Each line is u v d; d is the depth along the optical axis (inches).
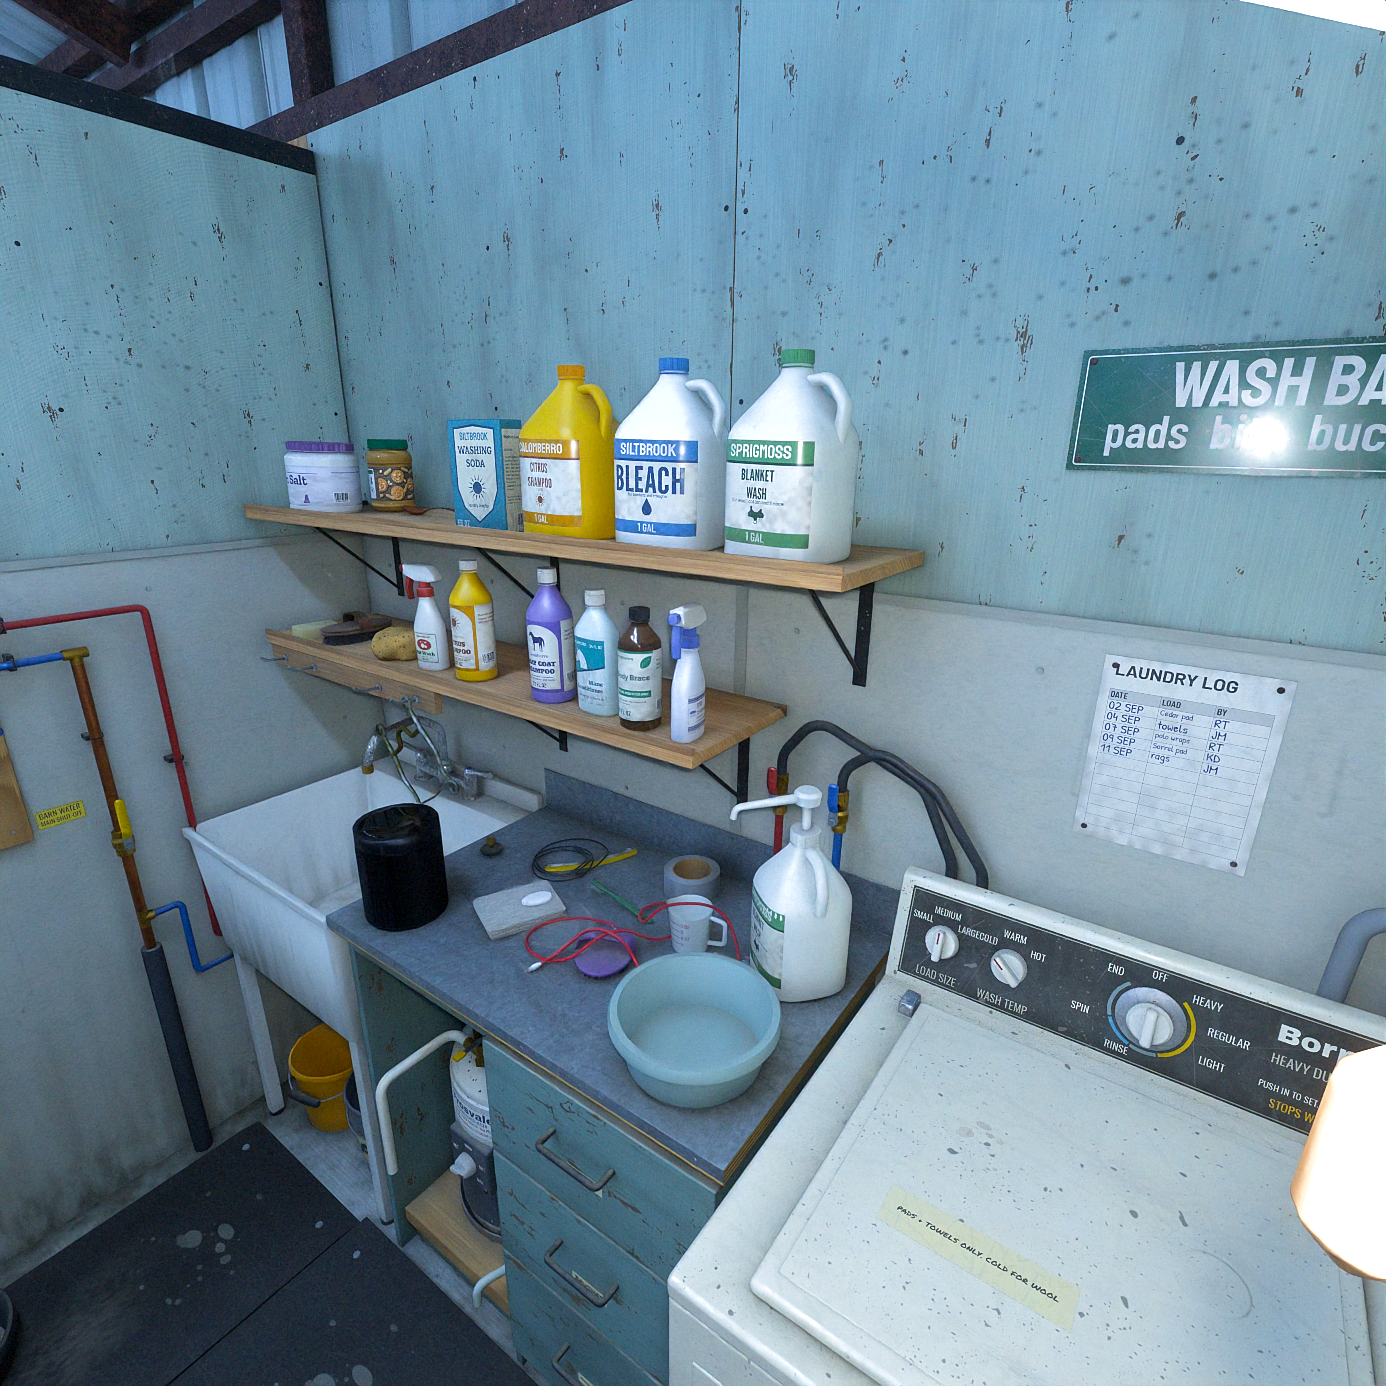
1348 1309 29.65
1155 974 41.08
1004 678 45.34
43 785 62.07
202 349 65.52
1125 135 35.78
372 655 66.26
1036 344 40.14
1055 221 38.26
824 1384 27.89
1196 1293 30.12
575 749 69.42
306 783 80.91
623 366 55.89
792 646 53.30
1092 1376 27.39
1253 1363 27.79
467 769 75.95
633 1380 47.93
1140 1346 28.32
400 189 64.57
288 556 74.73
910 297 43.18
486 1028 46.64
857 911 55.65
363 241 68.99
